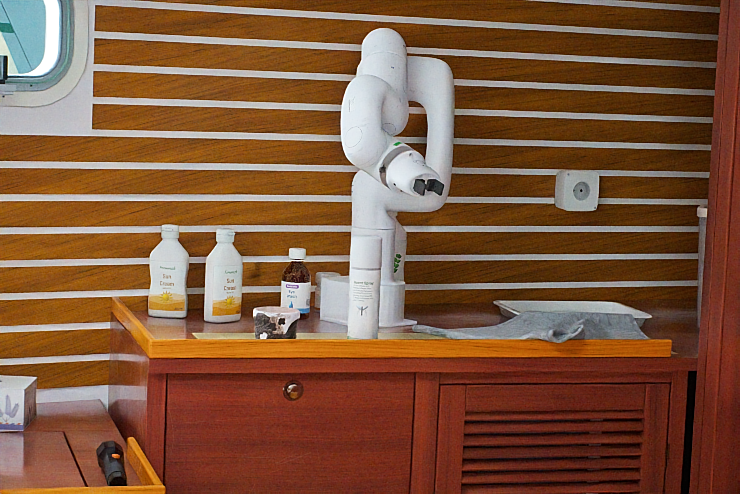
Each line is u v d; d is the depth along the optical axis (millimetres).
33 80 3006
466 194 3436
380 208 3084
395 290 3091
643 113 3587
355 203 3096
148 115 3127
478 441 2834
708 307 2860
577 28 3504
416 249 3404
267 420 2731
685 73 3619
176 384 2686
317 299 3228
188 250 3197
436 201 3094
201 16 3159
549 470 2963
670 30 3592
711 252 2852
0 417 2845
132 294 3154
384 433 2785
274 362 2708
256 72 3228
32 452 2697
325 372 2749
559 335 2829
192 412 2698
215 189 3212
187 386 2691
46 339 3075
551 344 2830
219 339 2686
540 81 3477
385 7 3318
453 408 2812
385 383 2777
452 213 3428
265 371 2706
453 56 3390
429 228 3415
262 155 3247
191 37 3157
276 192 3267
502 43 3432
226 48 3191
